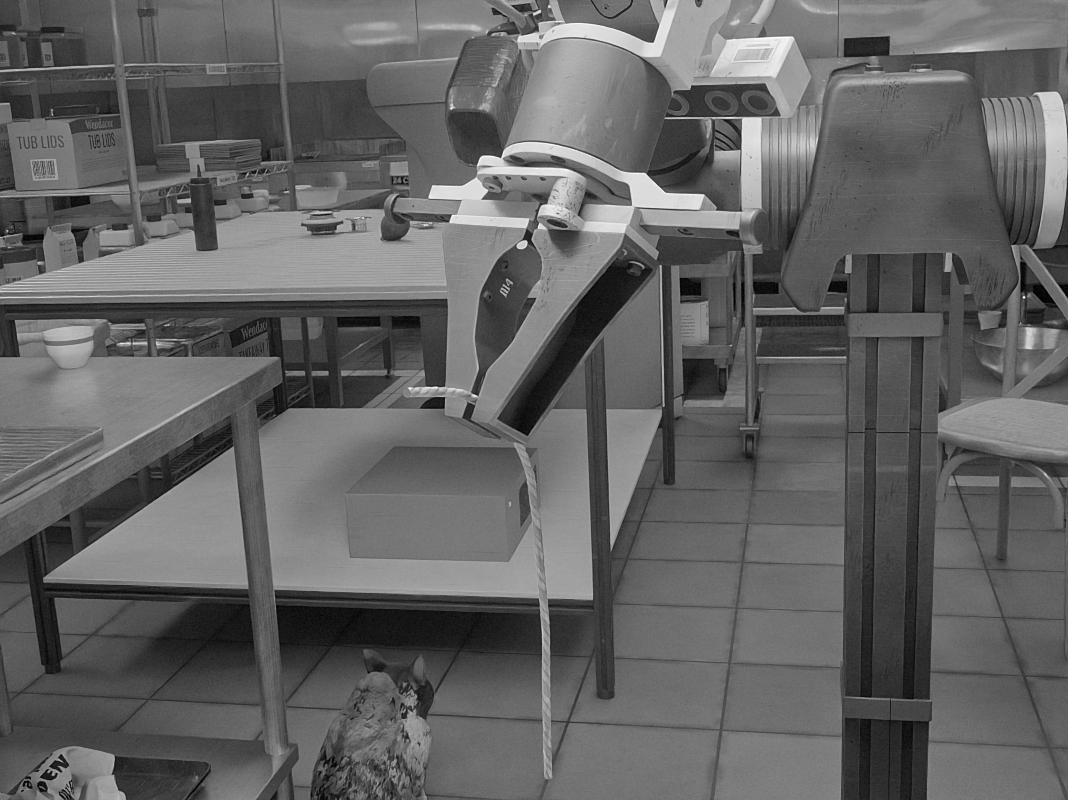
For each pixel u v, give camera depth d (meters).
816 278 0.881
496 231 0.515
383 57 7.515
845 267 0.886
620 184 0.500
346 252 3.098
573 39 0.506
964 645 2.885
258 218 3.975
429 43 7.445
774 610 3.114
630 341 4.502
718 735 2.547
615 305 0.499
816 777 2.382
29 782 1.867
